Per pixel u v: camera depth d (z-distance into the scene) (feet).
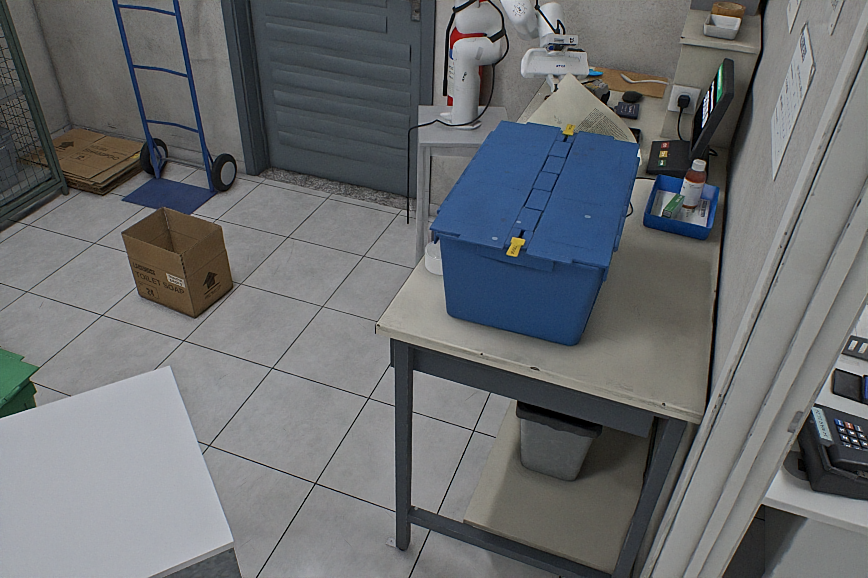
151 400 5.042
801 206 3.185
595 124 6.740
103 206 11.647
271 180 12.502
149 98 12.497
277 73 11.631
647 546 5.833
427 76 10.249
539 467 6.635
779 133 4.376
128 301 9.682
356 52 10.892
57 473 4.514
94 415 4.914
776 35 5.951
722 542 4.590
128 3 11.478
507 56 9.681
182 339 9.095
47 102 12.990
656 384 4.536
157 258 9.047
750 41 6.809
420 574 6.585
